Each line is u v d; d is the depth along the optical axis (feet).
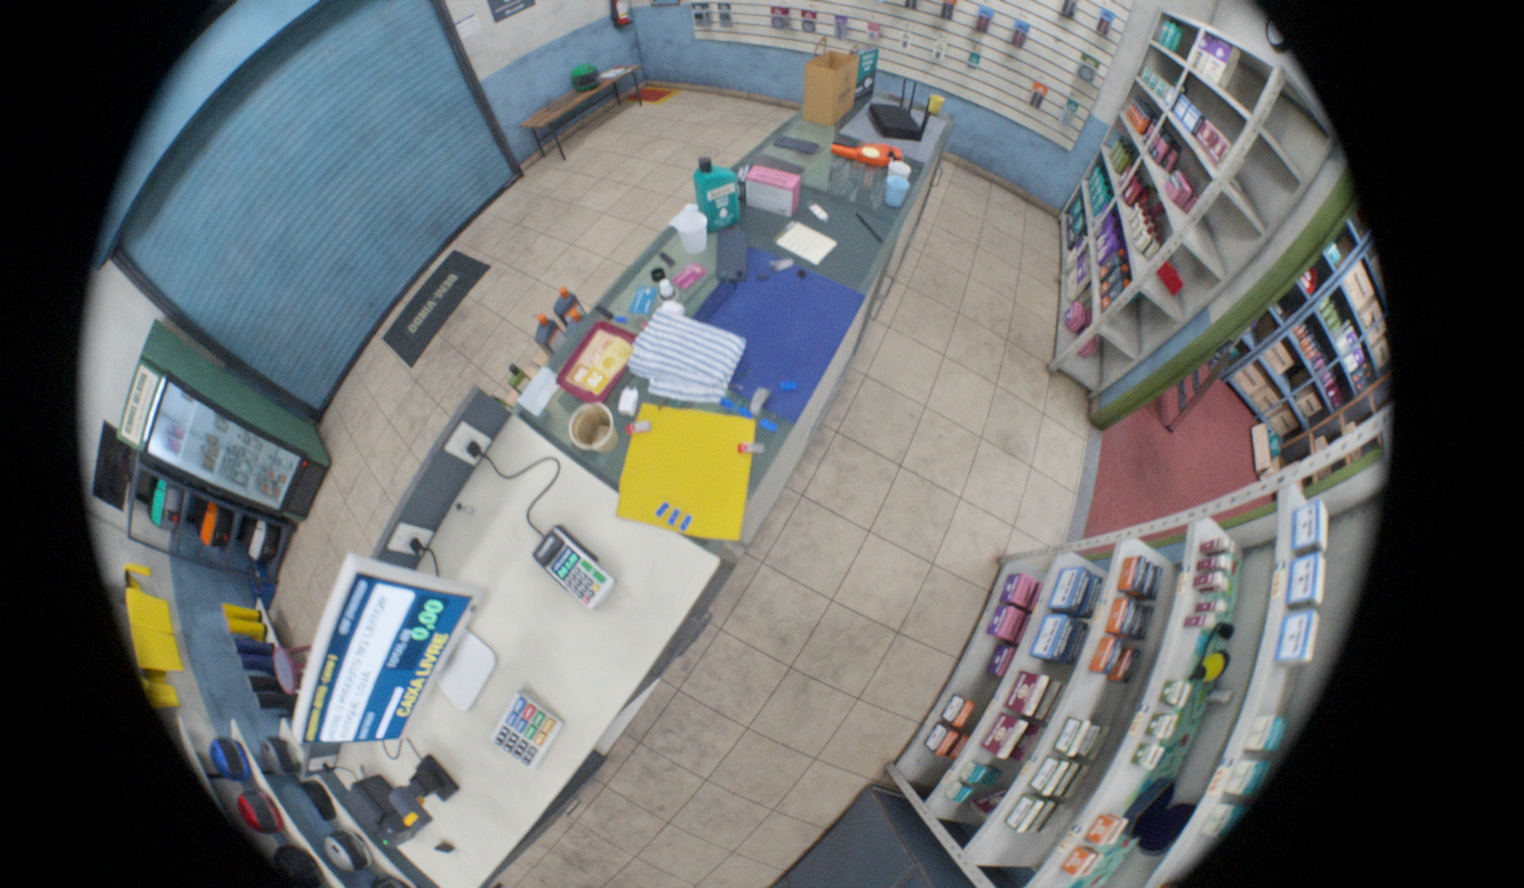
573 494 2.669
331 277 5.798
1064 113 5.339
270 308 4.498
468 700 1.985
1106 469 5.257
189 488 2.402
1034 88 5.357
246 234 3.257
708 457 2.727
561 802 2.481
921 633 4.645
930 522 5.285
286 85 2.380
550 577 2.432
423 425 6.394
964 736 3.342
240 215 2.927
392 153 5.730
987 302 6.783
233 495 3.458
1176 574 2.215
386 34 3.641
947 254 7.304
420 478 2.257
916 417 5.949
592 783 3.863
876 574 5.061
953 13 5.013
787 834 3.424
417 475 2.254
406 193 6.658
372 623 1.312
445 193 7.665
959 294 6.876
